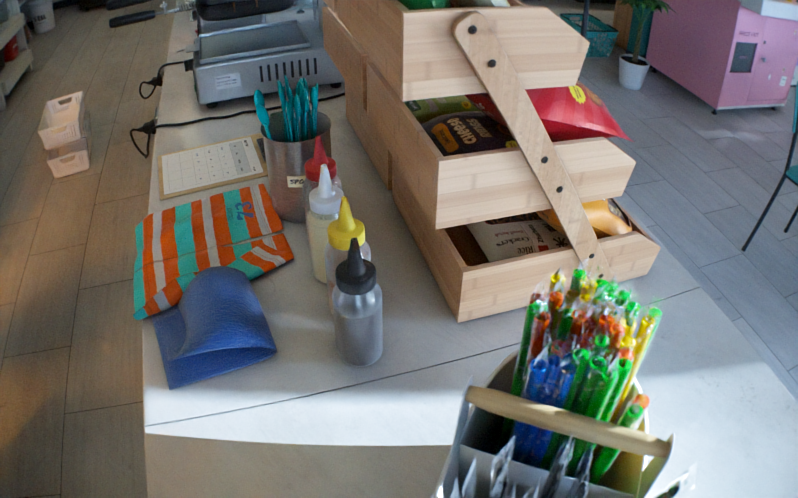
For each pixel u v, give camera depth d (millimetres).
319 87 1353
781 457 561
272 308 780
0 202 2524
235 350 715
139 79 3692
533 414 390
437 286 817
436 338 741
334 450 609
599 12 5077
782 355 1757
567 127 655
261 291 806
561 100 642
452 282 747
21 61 3758
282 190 895
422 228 836
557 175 636
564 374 394
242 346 680
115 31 4739
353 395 669
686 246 2258
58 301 1978
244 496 558
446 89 541
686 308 775
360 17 633
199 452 598
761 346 1800
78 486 1385
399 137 718
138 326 1897
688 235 2318
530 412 391
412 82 526
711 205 2505
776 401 630
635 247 778
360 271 629
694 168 2772
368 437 623
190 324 721
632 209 2462
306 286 815
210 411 644
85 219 2395
